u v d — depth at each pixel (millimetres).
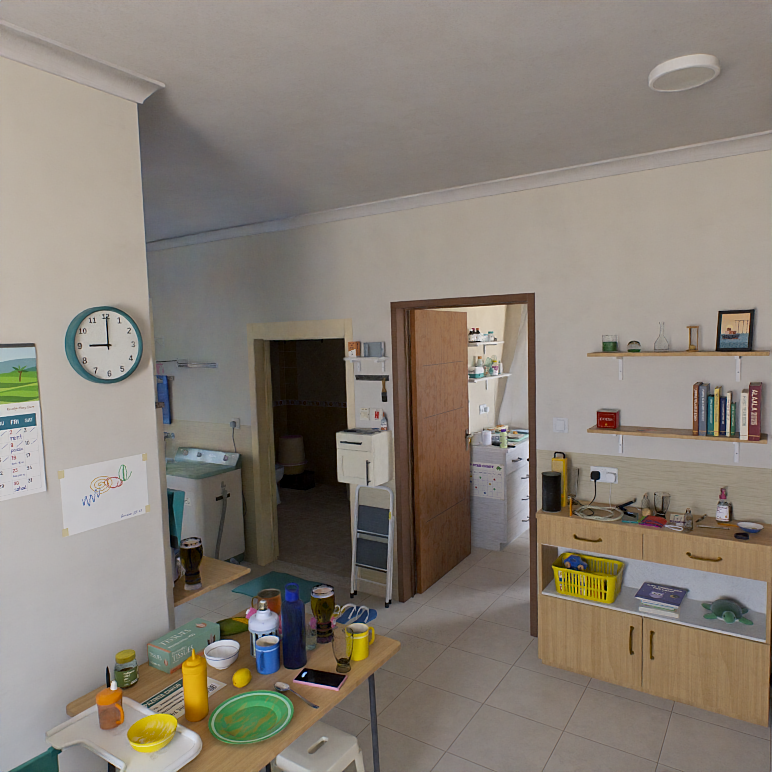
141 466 2061
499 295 3534
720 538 2698
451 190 3593
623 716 2832
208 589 2370
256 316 4656
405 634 3668
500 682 3136
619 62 1969
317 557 4998
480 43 1813
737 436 2802
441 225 3714
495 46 1835
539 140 2748
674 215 2998
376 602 4121
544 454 3472
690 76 2021
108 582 1969
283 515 6216
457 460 4697
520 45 1833
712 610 2873
